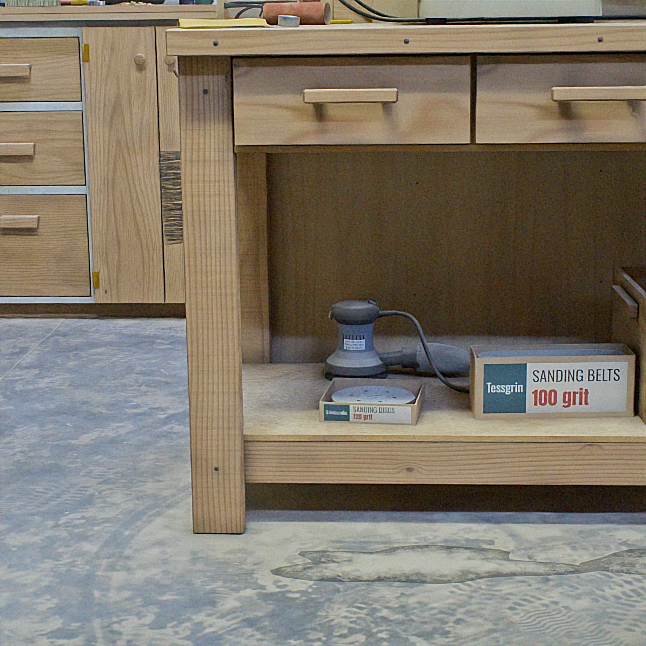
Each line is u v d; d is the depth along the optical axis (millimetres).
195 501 2498
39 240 4208
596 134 2306
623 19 2829
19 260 4224
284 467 2515
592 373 2561
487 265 2977
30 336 4045
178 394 3420
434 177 2945
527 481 2496
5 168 4168
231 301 2419
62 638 2103
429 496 2690
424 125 2319
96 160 4127
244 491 2517
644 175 2920
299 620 2154
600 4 2351
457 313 3002
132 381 3544
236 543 2466
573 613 2167
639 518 2561
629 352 2597
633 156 2913
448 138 2321
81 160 4151
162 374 3608
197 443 2475
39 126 4137
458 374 2893
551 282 2977
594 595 2231
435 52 2266
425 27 2259
